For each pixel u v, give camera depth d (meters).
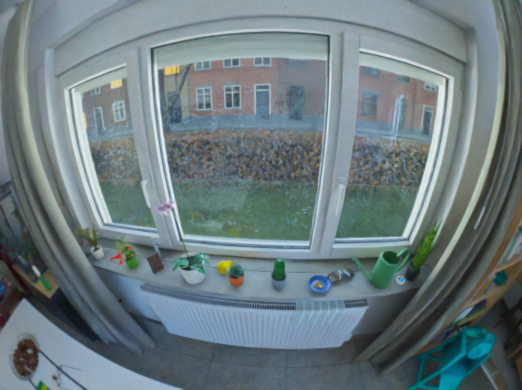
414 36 0.491
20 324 0.470
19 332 0.419
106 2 0.440
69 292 0.910
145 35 0.599
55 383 0.315
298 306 1.005
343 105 0.679
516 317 0.590
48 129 0.725
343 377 1.060
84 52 0.600
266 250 1.061
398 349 0.939
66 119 0.770
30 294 1.287
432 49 0.511
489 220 0.438
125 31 0.572
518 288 0.771
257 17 0.572
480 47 0.356
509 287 0.910
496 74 0.381
